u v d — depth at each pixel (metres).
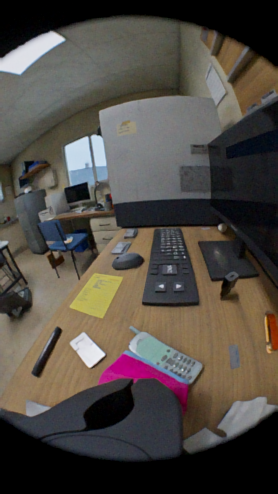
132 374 0.134
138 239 0.603
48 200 1.723
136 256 0.422
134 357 0.154
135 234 0.622
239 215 0.282
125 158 0.572
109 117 0.475
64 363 0.147
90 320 0.250
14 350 0.536
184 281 0.306
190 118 0.399
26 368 0.107
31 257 2.288
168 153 0.516
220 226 0.533
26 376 0.088
